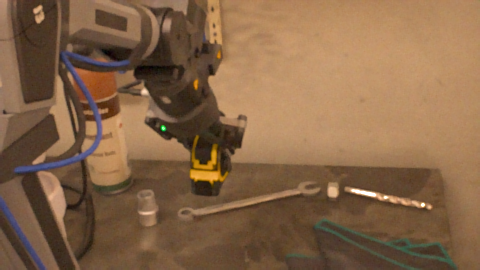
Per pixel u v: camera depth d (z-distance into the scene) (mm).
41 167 398
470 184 1036
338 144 1049
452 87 970
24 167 392
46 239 440
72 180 1069
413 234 868
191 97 733
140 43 587
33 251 408
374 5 937
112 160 994
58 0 411
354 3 942
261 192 995
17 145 388
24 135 395
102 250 885
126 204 990
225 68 1027
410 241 854
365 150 1045
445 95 977
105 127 968
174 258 858
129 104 1090
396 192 967
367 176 1015
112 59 613
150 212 923
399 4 930
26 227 422
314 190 976
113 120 973
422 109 995
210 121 784
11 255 438
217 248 872
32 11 379
